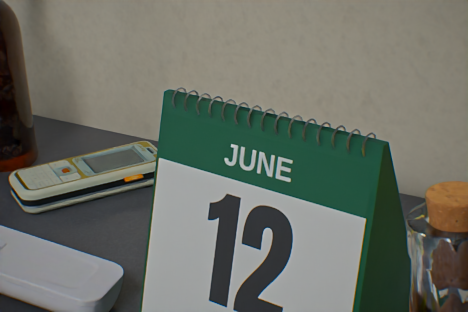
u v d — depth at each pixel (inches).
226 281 21.43
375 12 27.69
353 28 28.22
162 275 22.50
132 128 33.94
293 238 20.35
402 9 27.23
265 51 30.04
